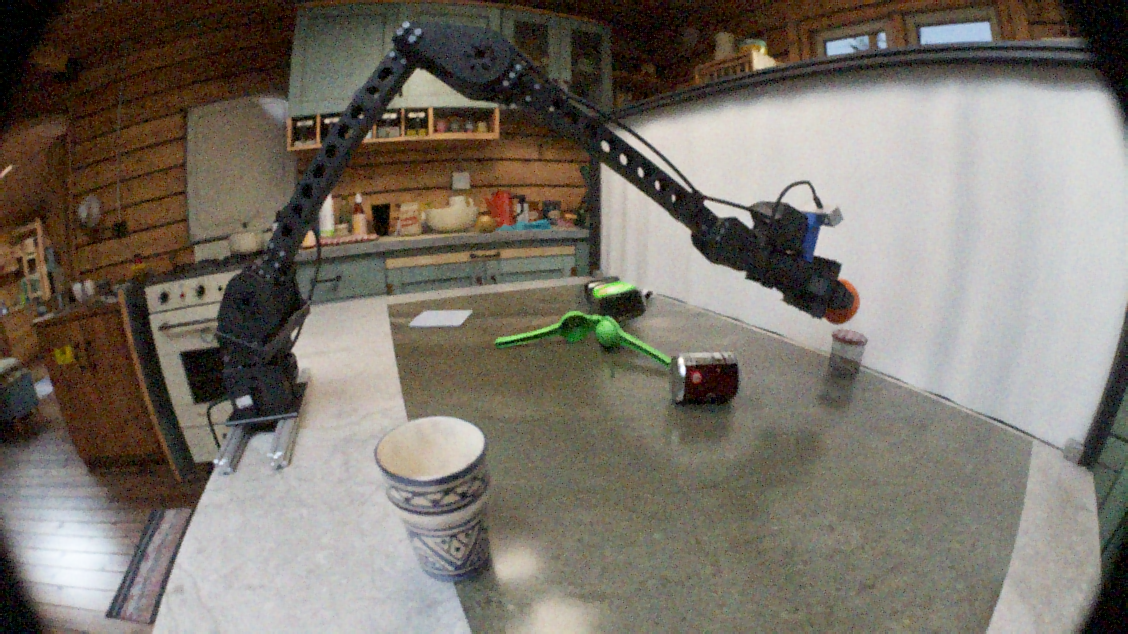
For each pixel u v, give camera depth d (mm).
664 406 536
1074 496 187
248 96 1313
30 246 1909
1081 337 246
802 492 339
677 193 497
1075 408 252
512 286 1345
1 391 845
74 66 693
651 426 487
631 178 459
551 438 464
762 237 511
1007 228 346
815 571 243
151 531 841
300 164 1549
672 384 558
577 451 438
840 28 1044
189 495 1089
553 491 371
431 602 239
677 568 271
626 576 267
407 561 275
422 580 258
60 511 688
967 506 254
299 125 1282
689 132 987
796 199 741
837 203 648
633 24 1947
